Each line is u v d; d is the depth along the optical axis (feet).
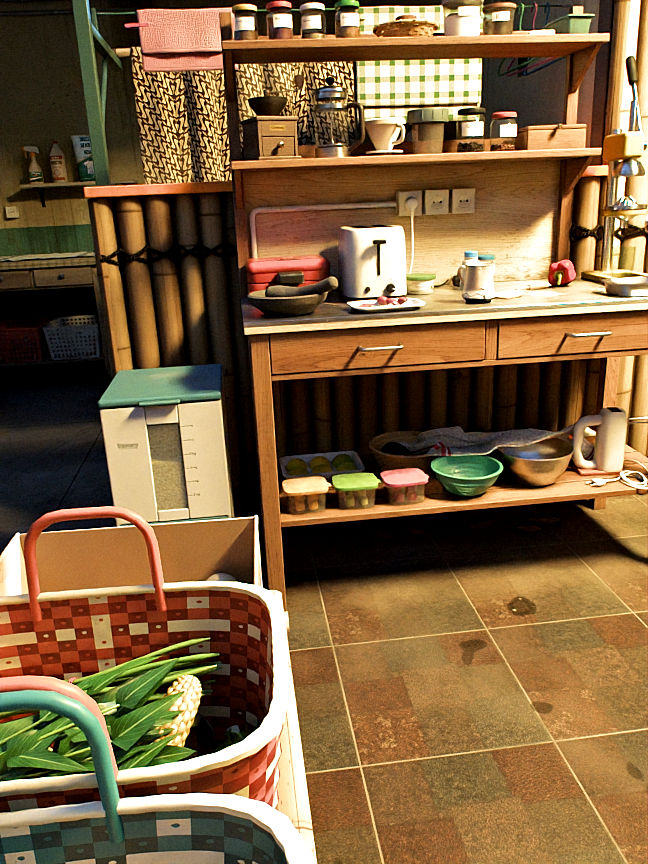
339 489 6.094
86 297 15.638
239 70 8.332
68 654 2.810
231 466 7.570
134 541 3.877
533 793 4.261
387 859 3.878
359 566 6.998
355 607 6.300
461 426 7.743
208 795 1.771
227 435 6.735
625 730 4.722
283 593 6.204
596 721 4.815
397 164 6.352
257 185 6.572
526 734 4.731
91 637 2.803
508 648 5.635
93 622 2.790
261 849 1.737
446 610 6.190
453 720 4.889
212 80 8.384
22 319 15.236
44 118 14.437
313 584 6.709
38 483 9.513
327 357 5.589
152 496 5.925
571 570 6.743
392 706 5.052
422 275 6.419
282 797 2.712
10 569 3.654
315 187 6.639
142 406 5.616
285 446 7.611
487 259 6.789
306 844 2.499
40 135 14.526
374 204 6.696
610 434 6.537
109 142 14.723
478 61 7.531
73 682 2.725
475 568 6.861
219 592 2.783
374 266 5.955
